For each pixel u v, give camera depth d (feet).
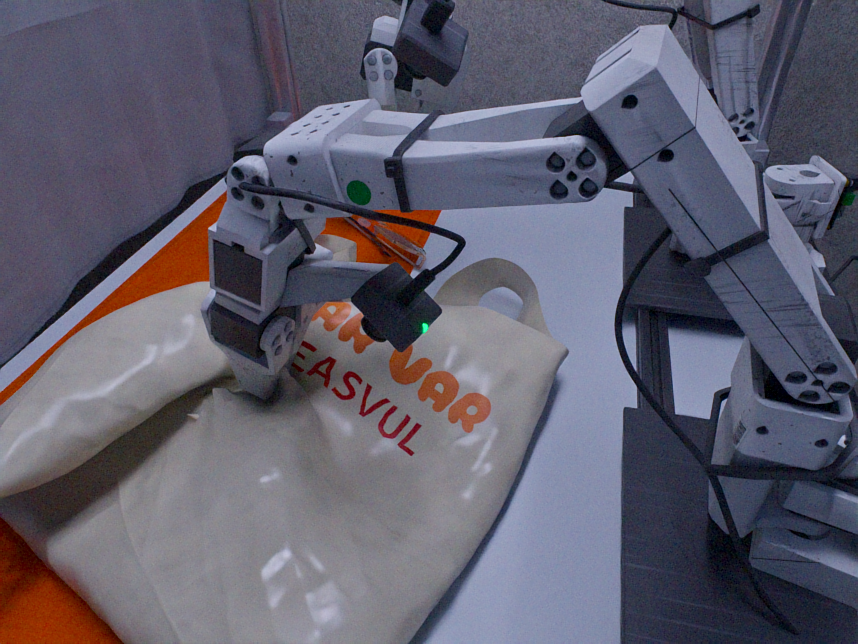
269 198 0.834
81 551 1.008
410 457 1.175
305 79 3.369
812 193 1.489
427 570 0.955
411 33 1.047
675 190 0.632
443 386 1.238
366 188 0.778
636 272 0.899
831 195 1.488
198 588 0.901
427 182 0.731
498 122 0.791
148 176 2.058
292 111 2.692
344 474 1.129
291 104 2.672
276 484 1.013
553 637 0.976
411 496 1.089
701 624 0.900
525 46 3.012
